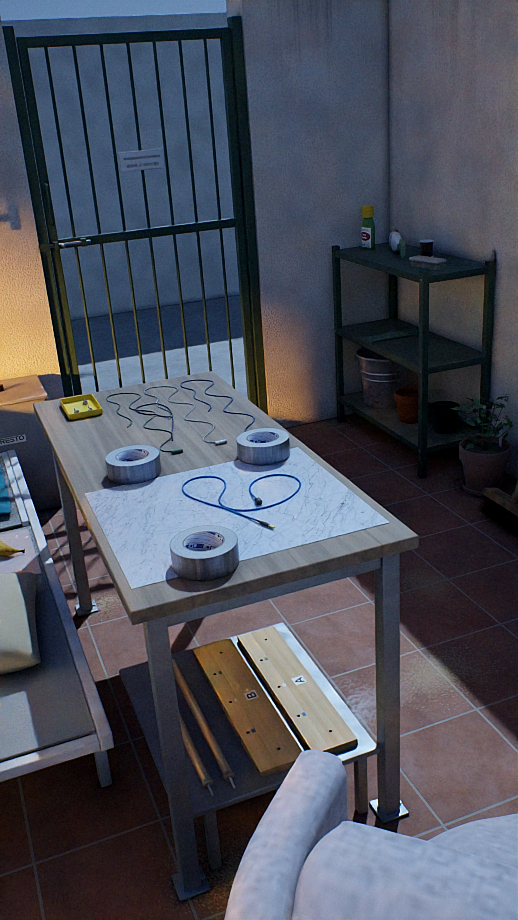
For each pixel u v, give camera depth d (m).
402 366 4.022
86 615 2.862
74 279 6.822
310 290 4.132
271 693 2.117
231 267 7.274
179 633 2.733
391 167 4.040
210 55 6.611
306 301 4.145
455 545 3.131
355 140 3.951
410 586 2.895
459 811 1.989
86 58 6.296
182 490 1.952
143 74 6.480
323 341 4.256
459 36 3.364
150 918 1.784
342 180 3.995
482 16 3.212
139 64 6.445
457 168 3.553
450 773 2.100
